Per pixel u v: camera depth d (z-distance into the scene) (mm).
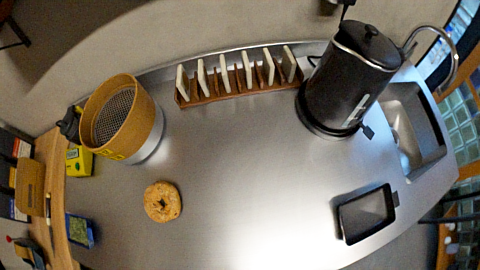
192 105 403
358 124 319
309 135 359
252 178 333
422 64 1589
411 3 219
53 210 305
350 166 322
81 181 350
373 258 821
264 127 374
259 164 343
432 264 530
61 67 265
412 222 237
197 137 377
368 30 160
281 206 307
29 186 255
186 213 313
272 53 429
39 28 125
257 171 338
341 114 275
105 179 350
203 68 362
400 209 261
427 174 276
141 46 335
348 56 188
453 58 143
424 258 625
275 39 403
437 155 334
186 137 379
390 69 164
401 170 298
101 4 191
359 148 335
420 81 401
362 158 325
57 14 138
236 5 296
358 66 186
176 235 294
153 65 404
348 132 336
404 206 261
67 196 330
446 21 198
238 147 361
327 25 361
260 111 390
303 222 289
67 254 242
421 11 227
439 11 180
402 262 712
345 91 232
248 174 337
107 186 342
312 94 309
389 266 740
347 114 268
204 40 372
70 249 261
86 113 297
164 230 298
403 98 504
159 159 363
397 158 312
